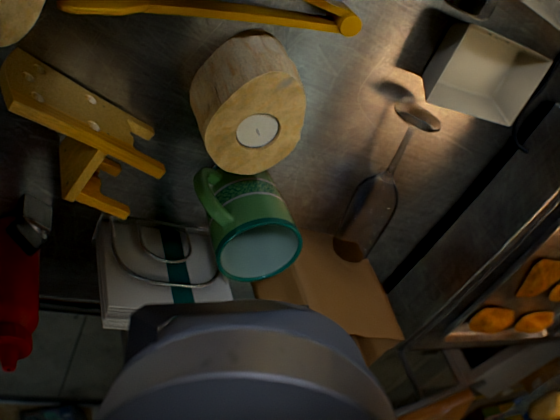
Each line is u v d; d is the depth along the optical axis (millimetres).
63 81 396
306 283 575
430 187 681
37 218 474
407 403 4556
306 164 578
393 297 822
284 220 476
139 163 415
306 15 422
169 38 416
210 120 401
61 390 2531
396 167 630
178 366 92
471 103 557
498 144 660
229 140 422
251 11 396
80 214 526
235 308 134
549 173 611
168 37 415
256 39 424
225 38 433
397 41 489
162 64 432
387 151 603
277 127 433
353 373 102
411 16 471
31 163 459
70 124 360
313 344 105
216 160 433
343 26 419
